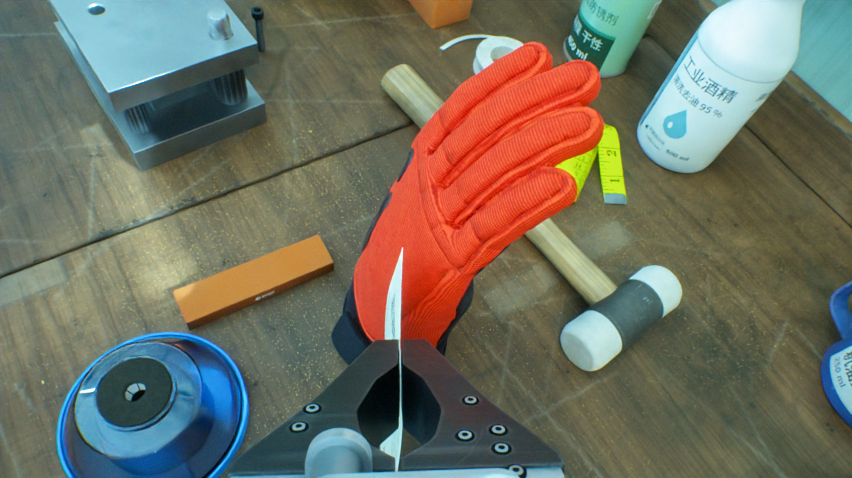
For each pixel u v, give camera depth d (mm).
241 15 538
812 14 489
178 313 387
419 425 204
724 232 489
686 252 473
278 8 550
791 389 423
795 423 410
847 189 501
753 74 419
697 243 479
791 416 412
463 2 558
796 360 436
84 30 394
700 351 428
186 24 410
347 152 475
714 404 409
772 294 464
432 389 190
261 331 389
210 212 429
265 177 453
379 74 525
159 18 409
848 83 486
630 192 497
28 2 508
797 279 475
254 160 458
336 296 409
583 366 396
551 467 153
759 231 495
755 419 407
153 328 379
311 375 378
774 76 421
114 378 307
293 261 405
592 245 463
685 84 455
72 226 407
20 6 504
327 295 408
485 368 398
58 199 416
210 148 457
